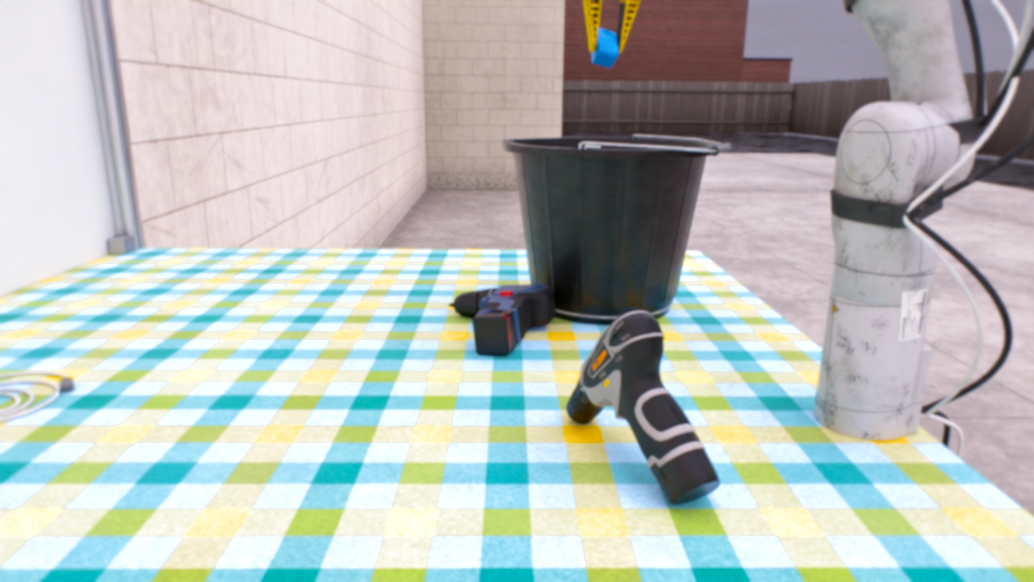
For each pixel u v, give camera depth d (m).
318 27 3.666
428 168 9.127
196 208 2.187
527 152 1.002
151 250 1.558
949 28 0.657
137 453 0.672
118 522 0.563
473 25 8.673
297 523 0.564
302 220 3.369
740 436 0.718
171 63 2.020
